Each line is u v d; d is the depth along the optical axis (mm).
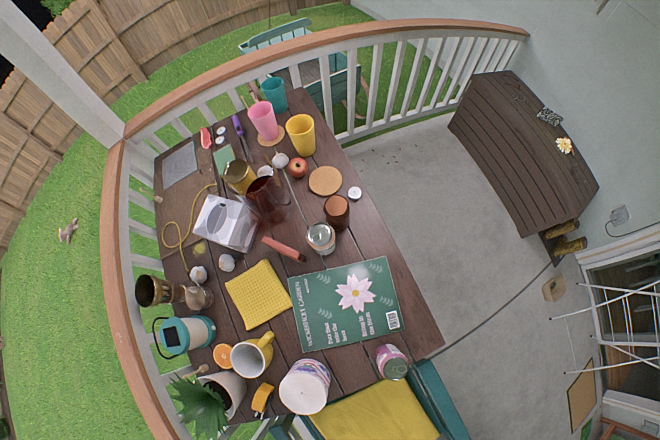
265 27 2261
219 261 557
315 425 637
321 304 550
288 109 785
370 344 519
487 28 768
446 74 1105
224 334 531
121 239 495
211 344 521
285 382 402
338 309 545
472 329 1135
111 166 528
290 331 535
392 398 661
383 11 2048
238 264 595
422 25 711
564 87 829
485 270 1247
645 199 472
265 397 423
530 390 931
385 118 1337
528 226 1198
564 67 740
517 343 1071
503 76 1102
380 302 547
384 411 646
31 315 995
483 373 1033
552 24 611
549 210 986
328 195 649
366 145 1557
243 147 738
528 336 1076
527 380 965
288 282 569
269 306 551
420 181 1455
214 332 522
